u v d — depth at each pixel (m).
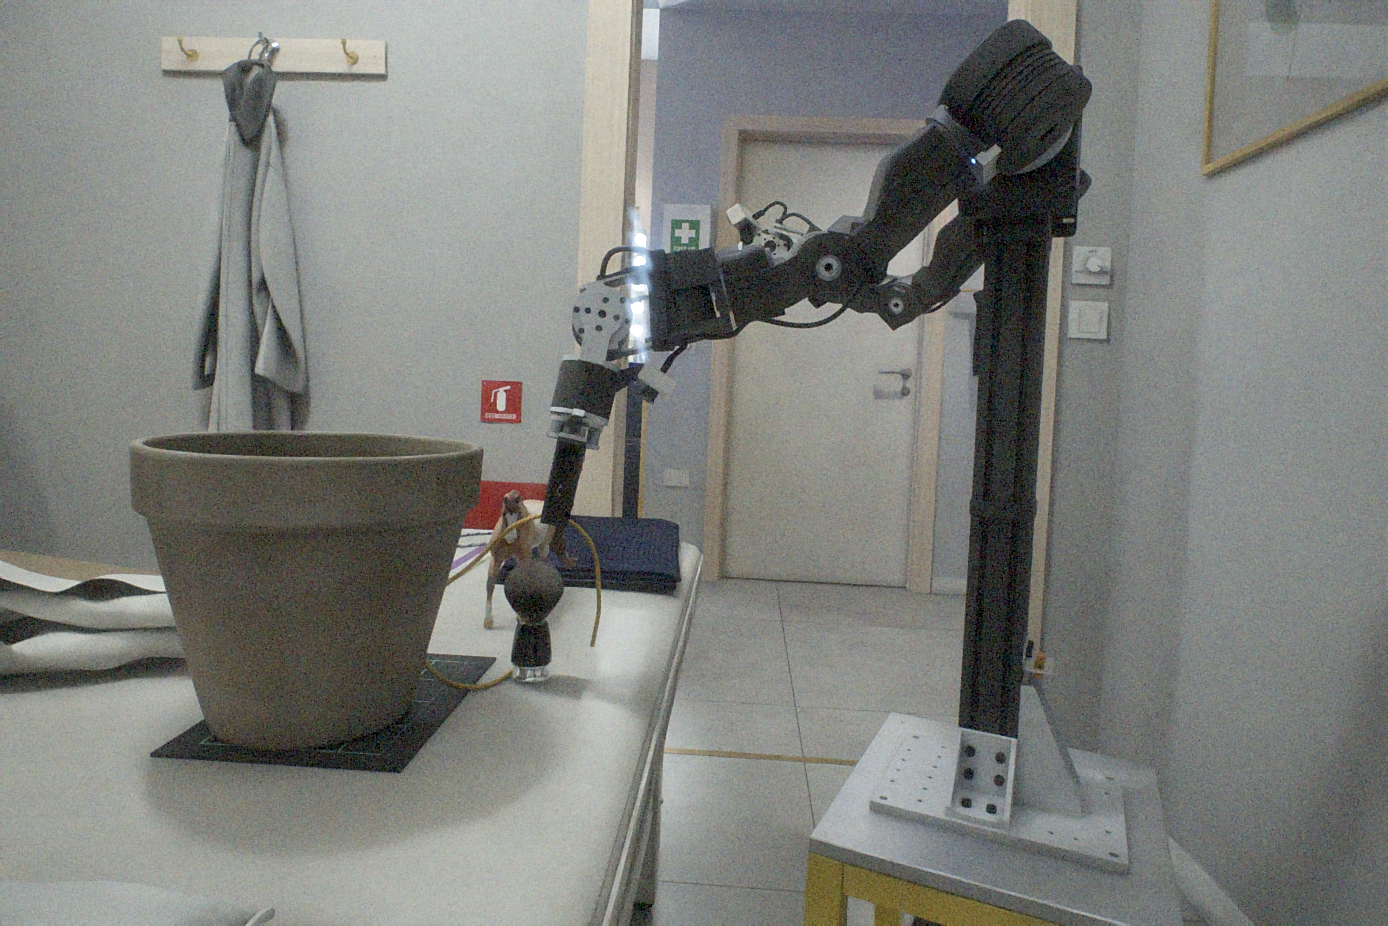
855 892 0.780
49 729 0.605
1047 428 1.908
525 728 0.651
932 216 0.736
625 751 0.641
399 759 0.578
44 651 0.679
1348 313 1.188
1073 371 1.914
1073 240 1.905
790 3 3.729
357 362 2.014
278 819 0.502
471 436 2.003
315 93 1.999
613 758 0.622
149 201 2.032
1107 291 1.904
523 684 0.742
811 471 3.948
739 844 1.645
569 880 0.466
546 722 0.666
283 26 1.998
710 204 3.858
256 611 0.545
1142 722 1.733
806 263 0.734
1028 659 0.887
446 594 1.038
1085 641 1.933
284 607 0.546
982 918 0.730
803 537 3.961
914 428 3.913
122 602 0.720
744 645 2.947
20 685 0.684
